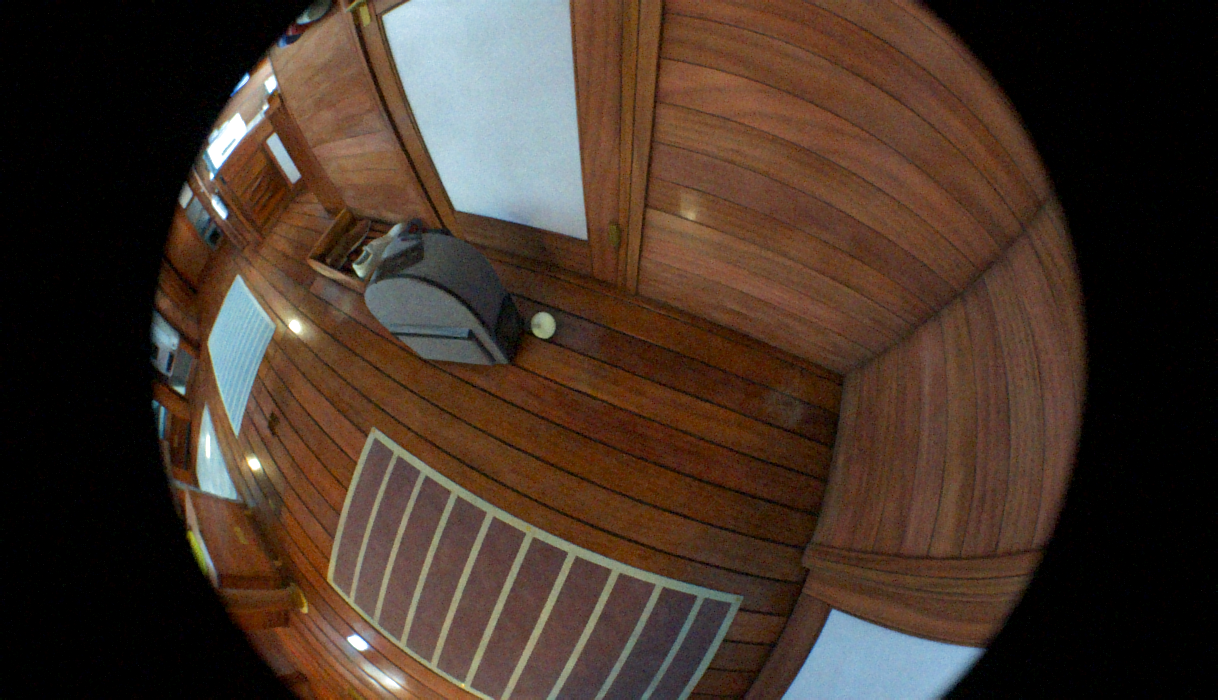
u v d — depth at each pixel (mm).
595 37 340
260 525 603
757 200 543
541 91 478
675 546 738
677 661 597
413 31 316
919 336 563
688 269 815
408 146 685
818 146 381
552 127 561
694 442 844
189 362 788
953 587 190
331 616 532
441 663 547
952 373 416
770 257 657
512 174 727
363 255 948
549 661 593
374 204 1043
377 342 947
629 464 821
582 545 738
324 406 849
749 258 689
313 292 1047
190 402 728
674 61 350
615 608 668
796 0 167
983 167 181
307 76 331
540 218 862
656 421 872
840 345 798
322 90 422
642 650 615
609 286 1027
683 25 283
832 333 773
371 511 727
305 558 610
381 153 727
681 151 514
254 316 1009
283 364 905
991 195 203
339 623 528
